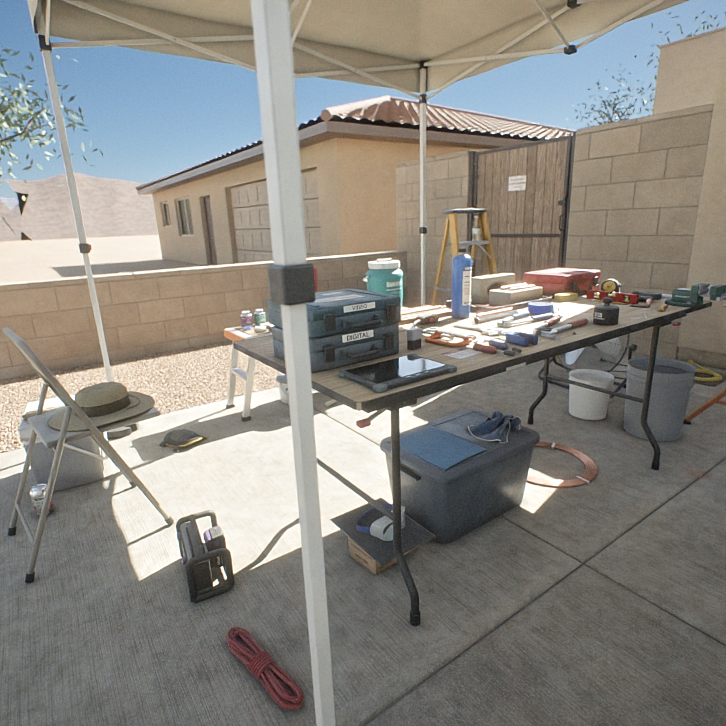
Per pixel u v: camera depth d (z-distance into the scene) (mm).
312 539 722
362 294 1419
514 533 1755
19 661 1305
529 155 4457
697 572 1532
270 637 1351
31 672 1271
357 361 1324
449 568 1591
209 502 2029
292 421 680
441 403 3025
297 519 1888
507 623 1367
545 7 2652
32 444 1841
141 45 2484
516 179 4614
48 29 2112
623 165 3760
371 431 2658
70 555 1728
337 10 2764
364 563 1608
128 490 2147
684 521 1786
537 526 1790
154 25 2497
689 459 2229
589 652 1267
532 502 1941
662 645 1279
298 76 2957
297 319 629
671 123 3442
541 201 4446
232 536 1799
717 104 3206
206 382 3612
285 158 571
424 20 3036
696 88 8353
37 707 1176
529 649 1282
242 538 1786
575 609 1407
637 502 1914
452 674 1220
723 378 3267
